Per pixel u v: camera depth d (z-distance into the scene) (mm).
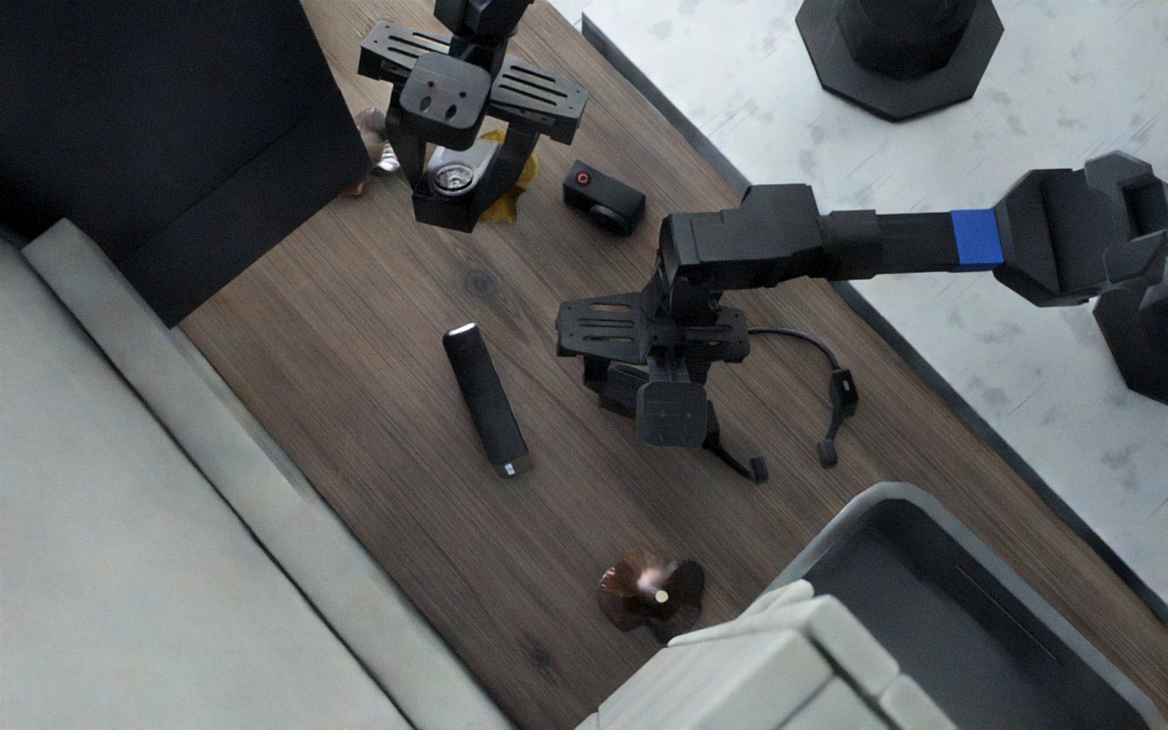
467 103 710
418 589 1018
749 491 1035
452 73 716
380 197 1100
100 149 627
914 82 1258
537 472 1040
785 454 1042
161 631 338
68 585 300
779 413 1050
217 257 808
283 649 457
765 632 280
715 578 1018
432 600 1015
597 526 1029
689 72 1273
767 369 1060
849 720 222
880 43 1213
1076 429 1181
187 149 684
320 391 1058
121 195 673
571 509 1032
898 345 1233
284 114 728
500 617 1012
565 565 1021
